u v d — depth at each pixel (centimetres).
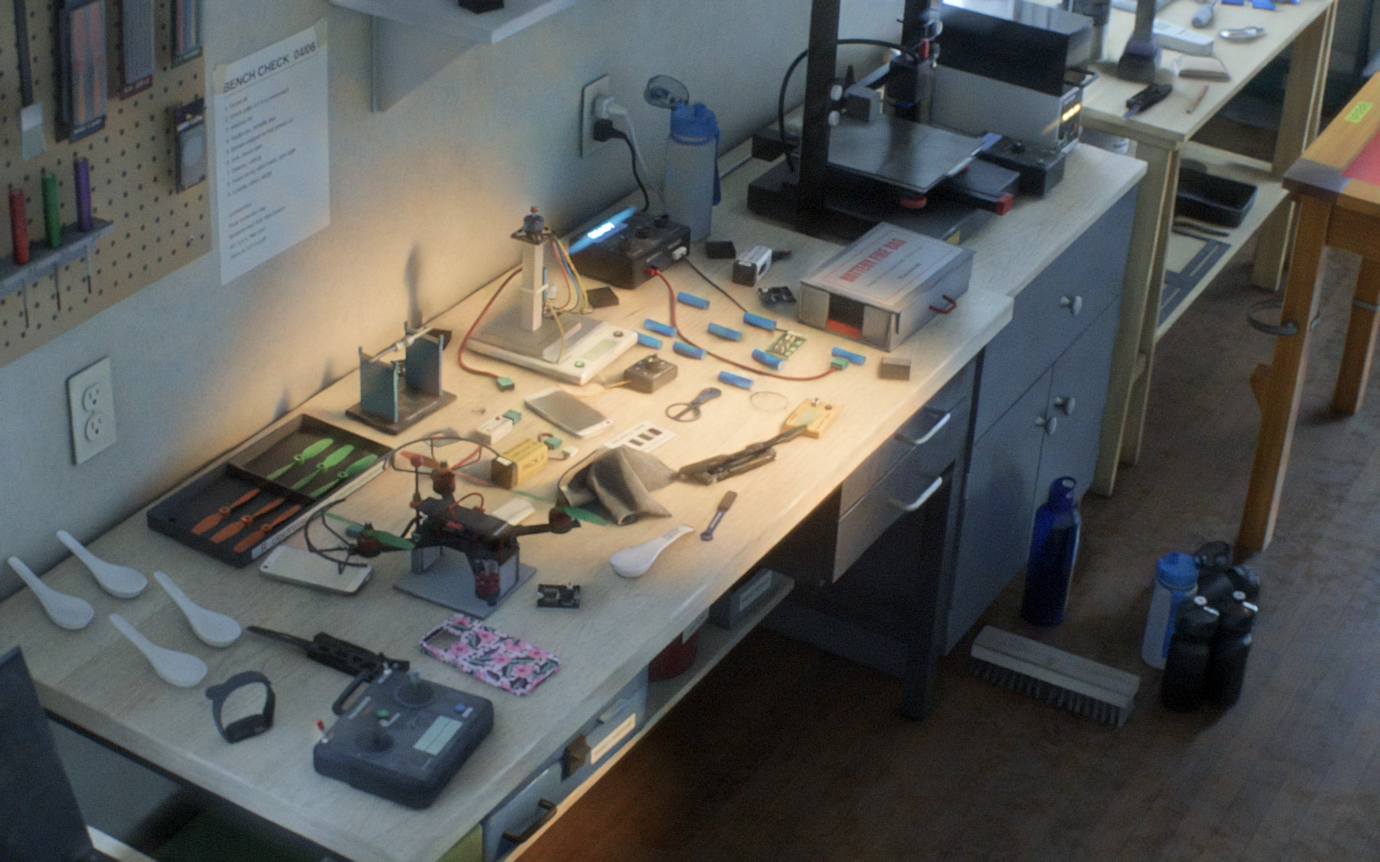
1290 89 500.0
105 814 287.5
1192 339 496.0
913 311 320.1
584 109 342.5
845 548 313.4
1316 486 443.9
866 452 300.8
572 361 308.2
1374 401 475.9
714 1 369.6
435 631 255.3
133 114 250.8
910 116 380.8
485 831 304.4
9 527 255.7
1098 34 421.6
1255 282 521.0
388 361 309.9
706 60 373.3
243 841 290.3
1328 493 441.8
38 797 207.2
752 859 340.8
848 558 315.6
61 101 238.6
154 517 269.5
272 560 265.3
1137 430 443.2
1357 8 630.8
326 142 288.5
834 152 362.7
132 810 292.6
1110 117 403.2
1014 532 390.1
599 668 251.9
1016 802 355.2
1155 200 409.7
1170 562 380.5
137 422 271.3
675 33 361.3
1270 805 356.6
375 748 230.6
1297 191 385.4
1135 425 442.9
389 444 291.0
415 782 227.3
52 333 249.6
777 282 336.5
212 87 265.2
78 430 261.0
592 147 347.8
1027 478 387.6
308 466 284.6
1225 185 495.1
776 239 349.3
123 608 256.5
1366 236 387.0
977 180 370.1
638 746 363.3
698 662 351.7
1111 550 420.2
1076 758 365.6
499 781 235.2
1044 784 359.4
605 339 314.0
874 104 347.1
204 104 261.4
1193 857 344.9
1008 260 356.7
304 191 287.5
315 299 296.8
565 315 318.7
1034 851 345.0
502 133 325.1
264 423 294.7
